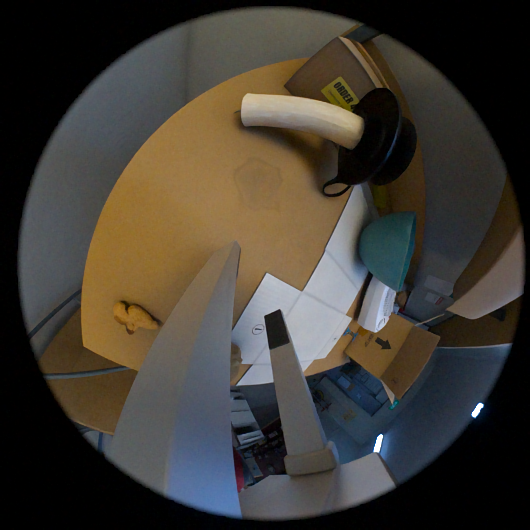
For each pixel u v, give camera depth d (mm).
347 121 80
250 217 155
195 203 121
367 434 1351
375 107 68
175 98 263
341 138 99
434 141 105
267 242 175
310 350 323
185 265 133
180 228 120
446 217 223
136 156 72
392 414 1336
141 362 120
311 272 231
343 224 240
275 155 144
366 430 1457
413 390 1362
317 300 261
